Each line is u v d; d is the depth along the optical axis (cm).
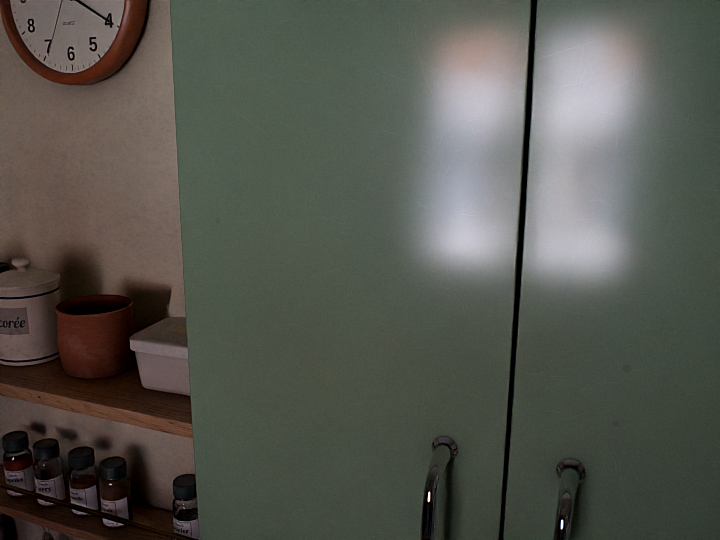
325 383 55.5
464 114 46.8
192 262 57.8
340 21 48.6
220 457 61.3
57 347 87.4
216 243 56.5
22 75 99.2
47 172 101.4
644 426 46.8
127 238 98.4
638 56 42.0
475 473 52.3
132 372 88.8
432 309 50.7
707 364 44.4
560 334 47.6
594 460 48.6
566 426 48.9
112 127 95.2
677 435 46.1
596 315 46.4
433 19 46.2
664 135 42.5
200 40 53.0
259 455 59.6
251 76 52.1
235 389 59.0
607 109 43.4
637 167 43.5
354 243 51.9
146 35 90.0
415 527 55.3
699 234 42.9
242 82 52.4
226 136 54.0
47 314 90.9
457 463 52.7
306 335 55.2
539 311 47.8
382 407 54.0
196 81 53.9
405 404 53.2
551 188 45.7
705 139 41.7
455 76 46.4
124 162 95.7
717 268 43.0
